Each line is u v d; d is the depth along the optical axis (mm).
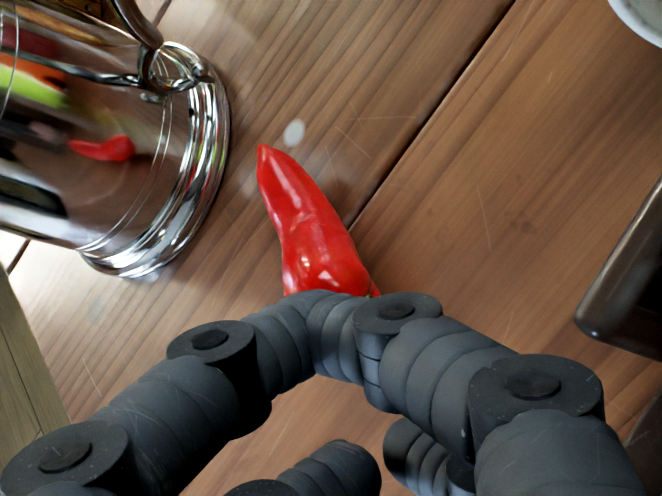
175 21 337
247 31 303
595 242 194
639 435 170
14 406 1796
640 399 180
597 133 200
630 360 183
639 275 121
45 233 281
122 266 310
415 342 123
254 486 156
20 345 1839
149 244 298
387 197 240
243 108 295
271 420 252
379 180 245
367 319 133
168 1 345
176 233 293
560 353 194
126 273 309
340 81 264
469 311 213
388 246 236
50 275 361
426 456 158
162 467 114
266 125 284
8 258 390
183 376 125
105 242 294
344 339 136
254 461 253
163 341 297
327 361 139
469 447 110
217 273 285
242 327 139
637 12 147
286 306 144
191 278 294
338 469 158
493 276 210
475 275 214
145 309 309
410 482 161
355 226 246
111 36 278
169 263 305
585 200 198
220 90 300
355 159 252
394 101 246
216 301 282
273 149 250
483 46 229
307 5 283
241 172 288
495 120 220
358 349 134
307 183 243
